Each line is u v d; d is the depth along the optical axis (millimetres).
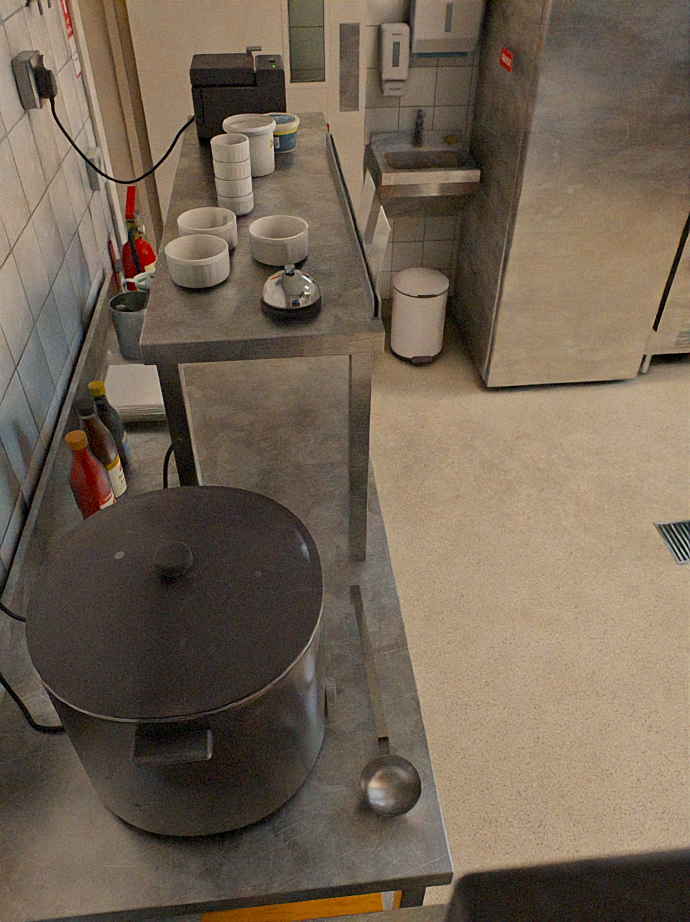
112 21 2532
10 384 1218
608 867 138
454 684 2072
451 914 140
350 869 870
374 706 985
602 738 1948
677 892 134
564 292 2856
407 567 2406
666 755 1912
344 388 1638
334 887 858
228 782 804
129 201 1983
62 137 1625
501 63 2653
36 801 931
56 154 1570
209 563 811
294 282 949
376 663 1089
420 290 3116
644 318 2976
